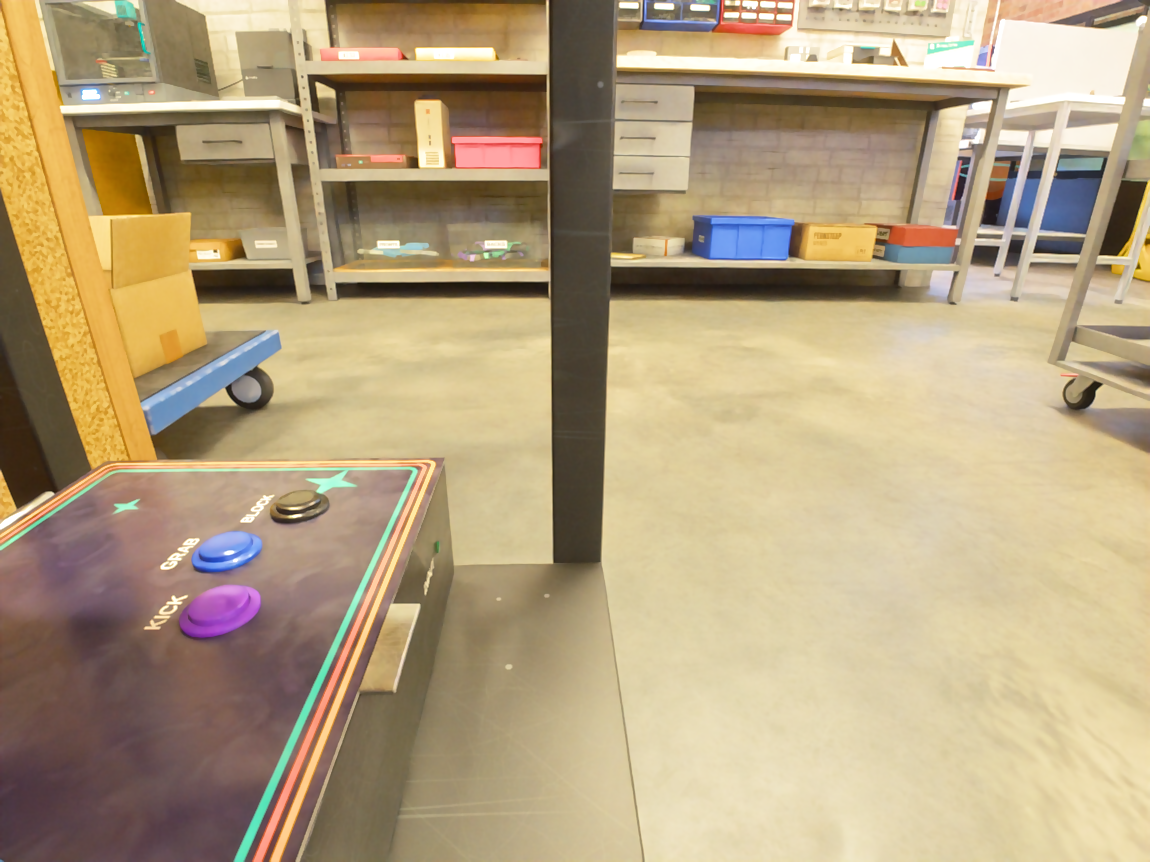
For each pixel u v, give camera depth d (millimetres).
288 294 2590
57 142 549
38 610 251
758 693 549
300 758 188
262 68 2204
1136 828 418
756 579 712
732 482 949
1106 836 414
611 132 343
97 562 286
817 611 657
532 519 839
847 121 2659
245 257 2487
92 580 272
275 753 190
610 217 362
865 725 514
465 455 1037
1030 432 1156
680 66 2046
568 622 397
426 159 2347
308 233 2751
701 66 2048
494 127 2611
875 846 414
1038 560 746
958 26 2517
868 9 2468
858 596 681
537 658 366
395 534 314
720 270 2908
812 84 2150
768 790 457
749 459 1030
